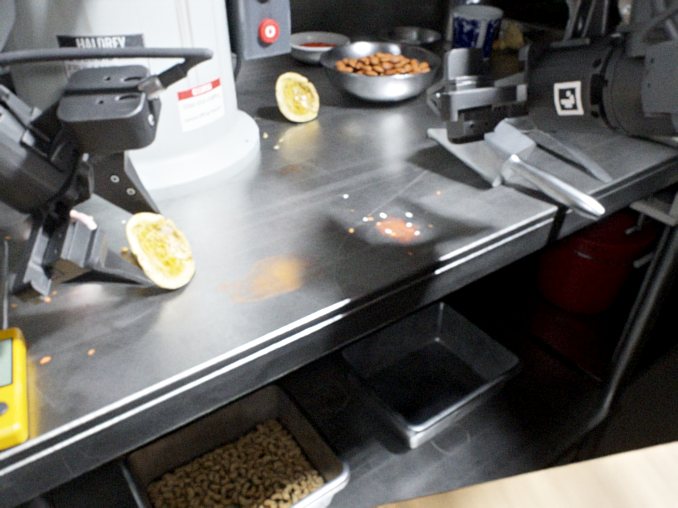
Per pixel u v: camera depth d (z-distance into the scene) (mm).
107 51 296
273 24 594
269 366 411
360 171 613
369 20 1093
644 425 1425
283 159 634
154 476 1006
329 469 992
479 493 261
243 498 970
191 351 382
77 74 321
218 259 472
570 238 1340
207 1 528
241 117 667
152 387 356
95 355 378
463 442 1112
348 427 1137
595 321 1448
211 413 1036
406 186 586
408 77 730
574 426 1148
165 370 368
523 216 539
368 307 448
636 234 1459
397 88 739
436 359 1297
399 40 1028
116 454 363
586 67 324
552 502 258
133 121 302
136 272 396
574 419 1163
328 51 822
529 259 1673
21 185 331
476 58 369
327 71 770
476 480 1043
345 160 635
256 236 502
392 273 460
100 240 346
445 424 1115
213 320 409
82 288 437
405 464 1068
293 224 520
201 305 422
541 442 1115
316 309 421
